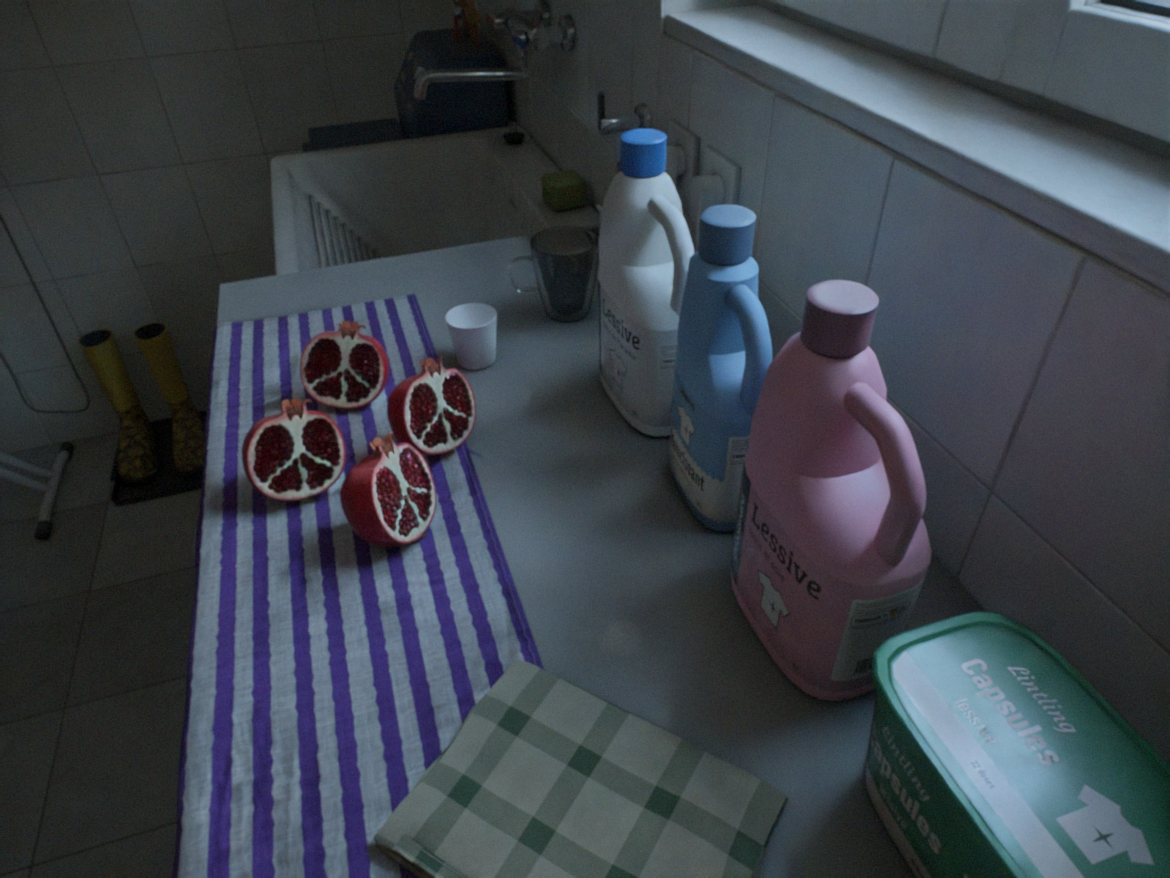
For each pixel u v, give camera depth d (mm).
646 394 816
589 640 648
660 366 789
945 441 667
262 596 692
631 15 1099
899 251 670
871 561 508
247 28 1888
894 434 475
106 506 2132
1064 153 581
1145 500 498
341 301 1111
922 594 676
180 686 1682
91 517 2099
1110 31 572
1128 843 397
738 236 619
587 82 1335
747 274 637
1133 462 501
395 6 1957
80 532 2056
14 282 2056
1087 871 388
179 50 1872
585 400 910
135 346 2252
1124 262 482
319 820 537
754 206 888
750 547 613
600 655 636
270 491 755
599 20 1219
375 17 1957
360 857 517
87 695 1670
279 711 603
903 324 686
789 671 601
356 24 1953
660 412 824
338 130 1987
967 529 664
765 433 558
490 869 498
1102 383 510
